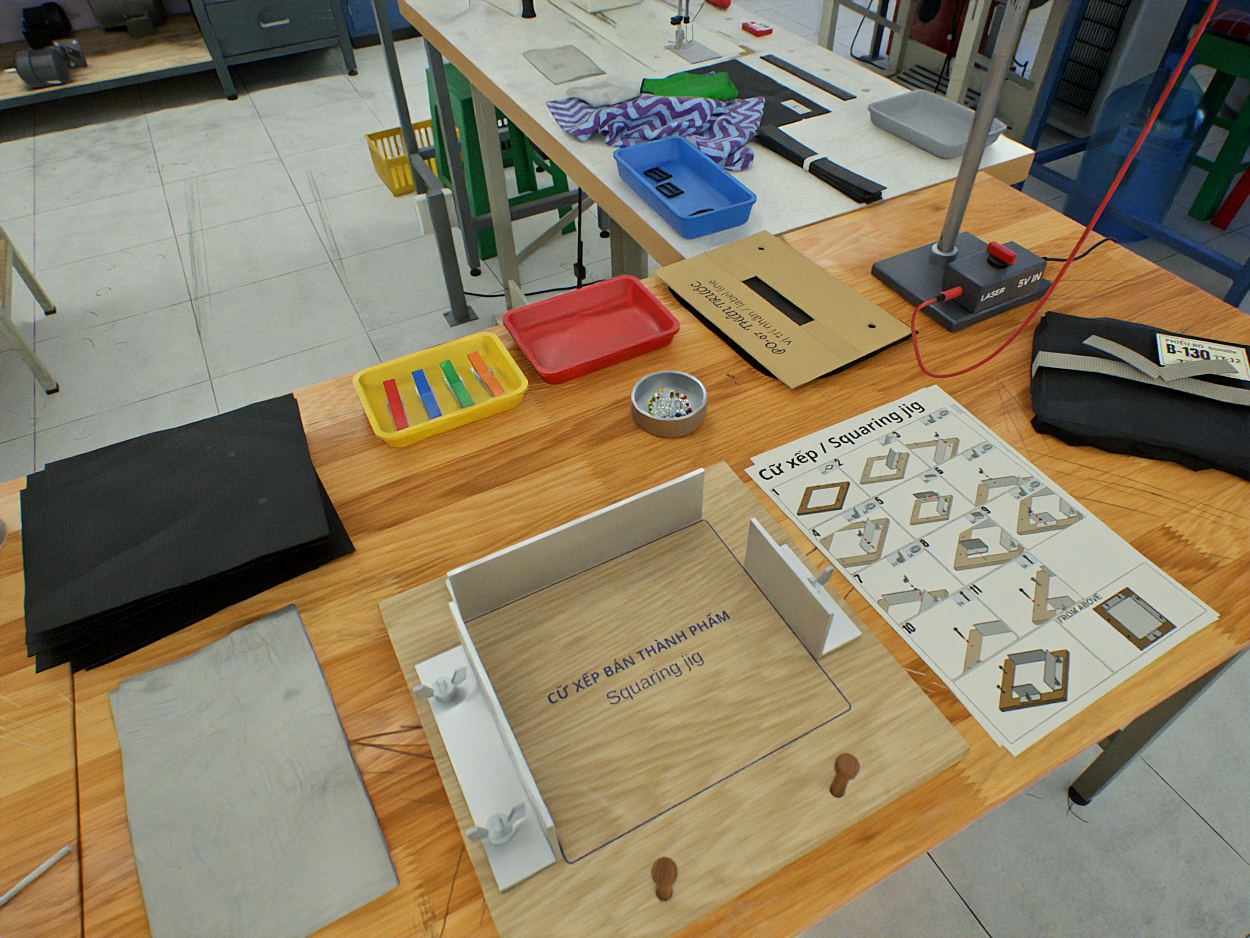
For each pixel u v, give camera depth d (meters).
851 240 0.943
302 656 0.573
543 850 0.455
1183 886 1.142
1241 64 2.175
